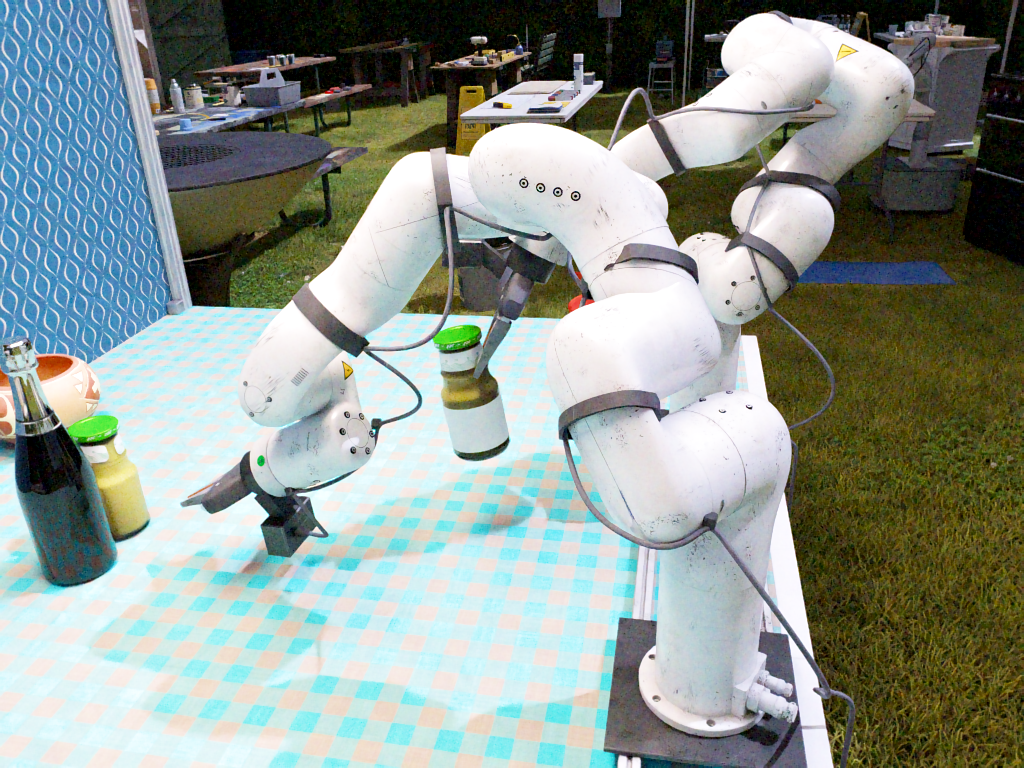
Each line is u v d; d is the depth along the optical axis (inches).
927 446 102.30
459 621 37.81
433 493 47.60
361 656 36.02
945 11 430.25
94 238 66.71
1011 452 101.65
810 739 31.38
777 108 38.33
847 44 41.09
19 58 58.35
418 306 157.93
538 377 61.38
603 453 25.36
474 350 39.83
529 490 47.52
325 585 40.47
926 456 99.68
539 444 52.30
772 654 33.83
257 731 32.52
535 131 27.03
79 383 53.64
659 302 26.27
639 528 25.20
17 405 37.94
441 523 44.87
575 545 42.66
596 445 25.51
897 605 75.58
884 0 431.78
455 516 45.42
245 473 38.17
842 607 76.98
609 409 24.43
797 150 43.06
